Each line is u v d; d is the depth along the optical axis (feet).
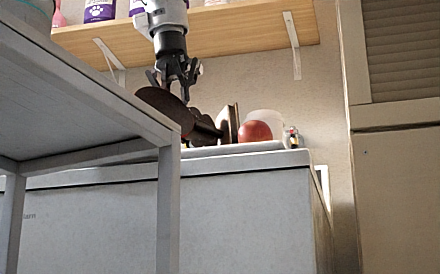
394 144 3.768
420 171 3.671
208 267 3.446
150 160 3.797
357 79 3.972
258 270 3.374
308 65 6.375
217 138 4.502
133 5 6.165
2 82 2.506
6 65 2.367
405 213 3.604
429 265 3.469
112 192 3.754
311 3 5.705
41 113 2.811
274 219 3.455
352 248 5.608
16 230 3.335
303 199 3.457
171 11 4.559
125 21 5.992
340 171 5.893
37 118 2.866
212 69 6.629
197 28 6.098
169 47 4.512
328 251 4.497
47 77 2.295
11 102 2.692
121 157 3.164
